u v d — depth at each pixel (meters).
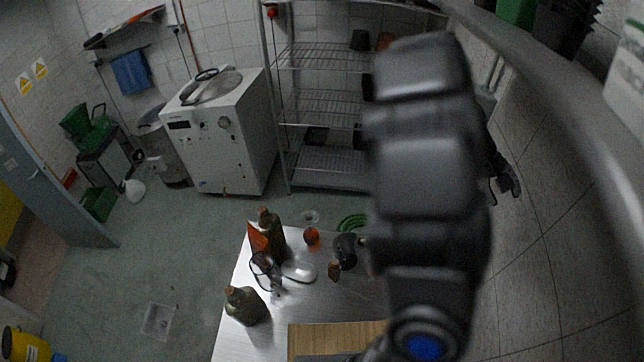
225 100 1.202
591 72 0.176
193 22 1.120
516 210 0.480
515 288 0.461
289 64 1.457
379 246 0.131
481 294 0.611
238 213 1.885
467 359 0.617
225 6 1.045
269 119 1.731
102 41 1.031
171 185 2.059
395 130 0.116
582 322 0.250
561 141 0.309
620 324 0.171
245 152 1.481
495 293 0.542
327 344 0.620
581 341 0.243
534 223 0.411
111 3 0.765
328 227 1.817
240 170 1.631
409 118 0.111
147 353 1.380
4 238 1.469
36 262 1.691
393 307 0.147
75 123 1.308
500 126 0.533
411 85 0.113
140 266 1.679
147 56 1.301
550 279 0.349
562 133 0.302
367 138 0.125
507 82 0.463
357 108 1.726
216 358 0.609
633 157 0.052
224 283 1.624
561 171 0.321
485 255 0.103
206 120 1.266
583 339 0.240
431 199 0.111
